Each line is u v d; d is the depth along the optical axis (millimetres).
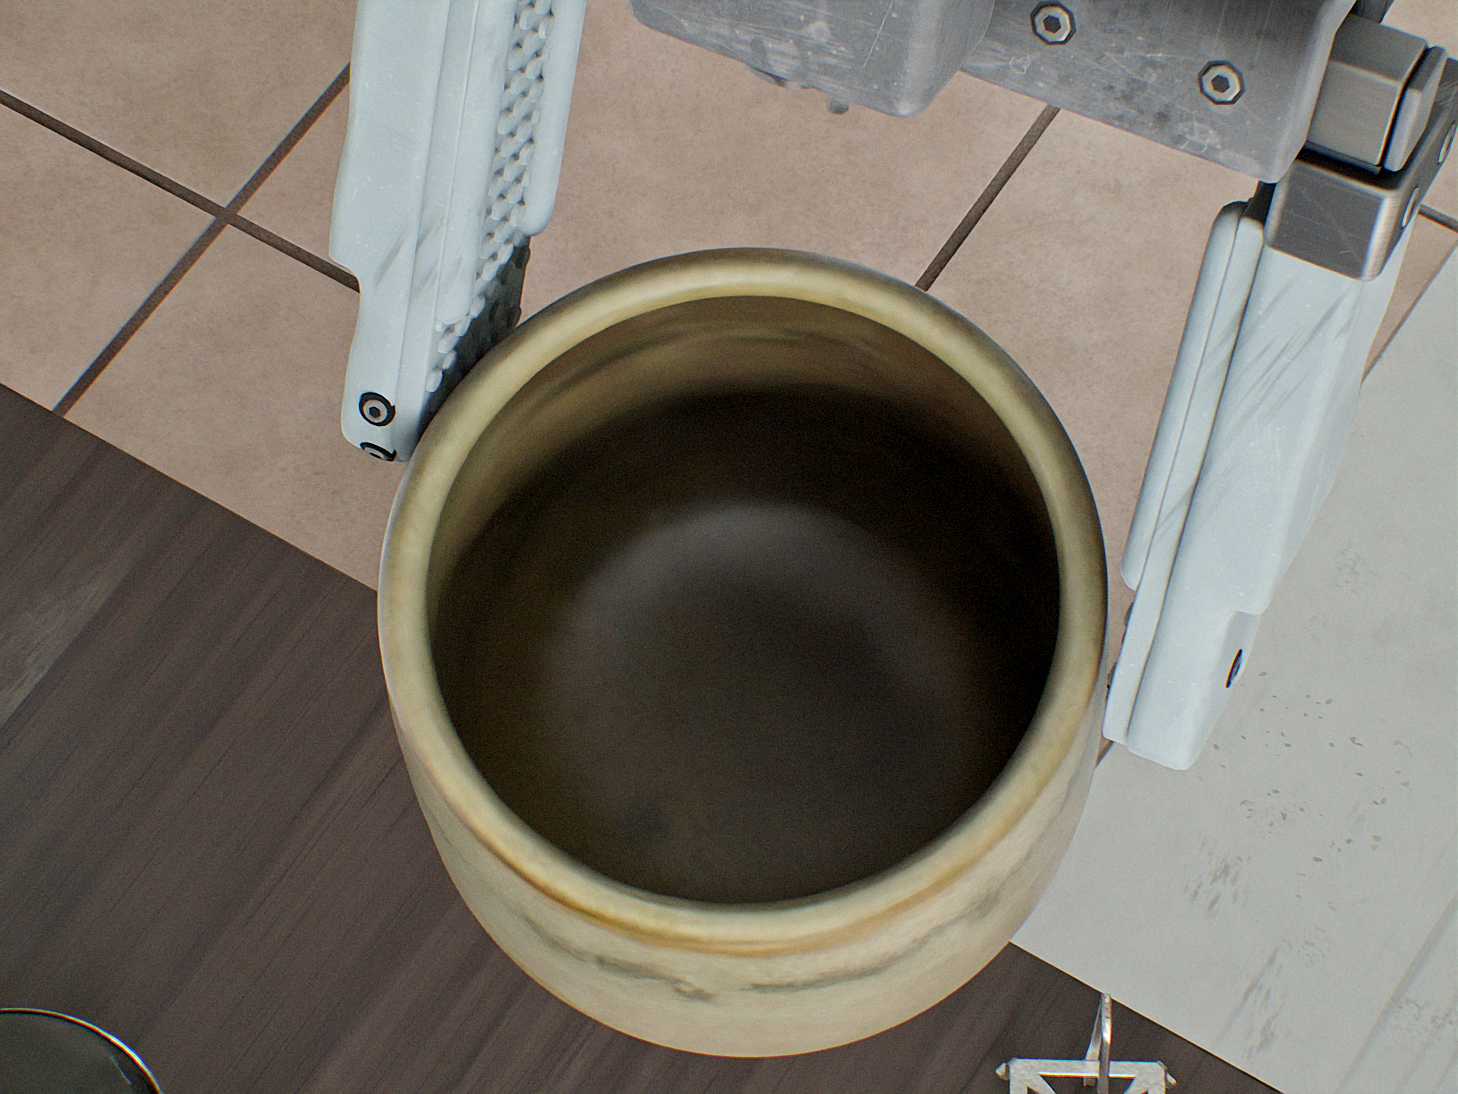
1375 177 412
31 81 2016
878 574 525
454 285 465
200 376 1921
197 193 1981
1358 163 413
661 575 526
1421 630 976
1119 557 1863
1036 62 409
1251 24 397
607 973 471
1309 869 942
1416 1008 923
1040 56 408
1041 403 471
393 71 452
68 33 2033
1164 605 448
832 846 514
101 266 1956
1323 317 422
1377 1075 914
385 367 473
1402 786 954
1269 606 980
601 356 487
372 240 464
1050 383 1915
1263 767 957
